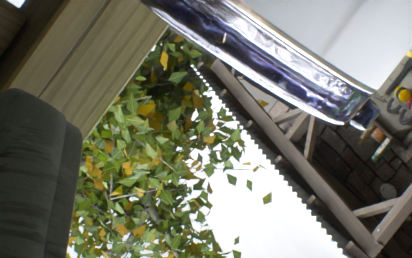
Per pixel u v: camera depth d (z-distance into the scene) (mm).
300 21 225
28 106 143
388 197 7873
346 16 229
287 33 225
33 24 757
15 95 144
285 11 222
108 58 757
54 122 144
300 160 7382
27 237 130
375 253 6443
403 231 7751
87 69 756
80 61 752
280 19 223
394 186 7932
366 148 8437
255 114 8072
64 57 747
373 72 248
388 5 235
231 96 8350
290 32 225
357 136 8587
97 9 741
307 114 7547
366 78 248
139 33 757
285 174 7427
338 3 226
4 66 762
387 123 8338
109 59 758
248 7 220
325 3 225
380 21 236
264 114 7980
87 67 755
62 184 139
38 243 130
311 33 227
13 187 134
